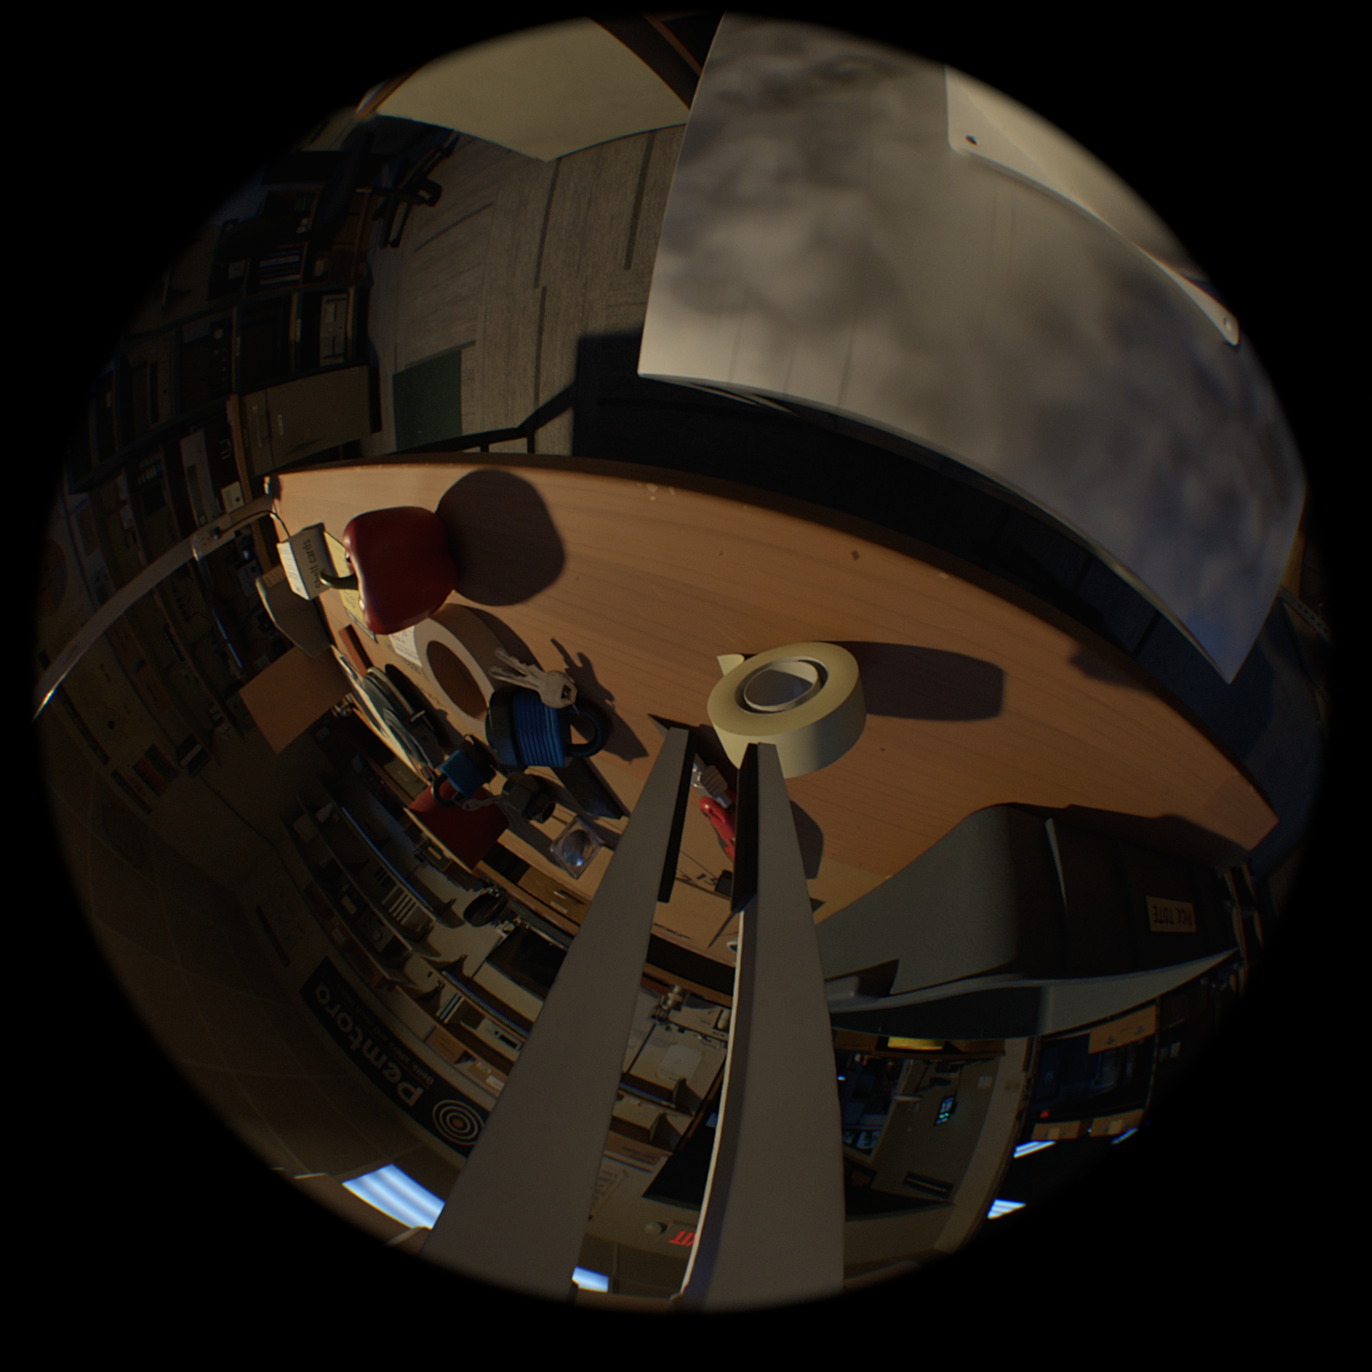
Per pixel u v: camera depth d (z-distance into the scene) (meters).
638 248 0.577
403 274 0.726
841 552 0.119
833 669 0.119
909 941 0.133
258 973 0.631
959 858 0.134
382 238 0.495
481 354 0.922
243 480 0.684
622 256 0.603
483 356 0.925
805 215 0.051
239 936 0.714
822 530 0.118
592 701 0.226
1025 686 0.107
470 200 0.468
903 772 0.157
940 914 0.123
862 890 0.229
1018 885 0.096
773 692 0.142
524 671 0.208
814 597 0.132
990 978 0.068
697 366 0.098
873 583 0.119
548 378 0.914
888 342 0.070
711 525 0.134
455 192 0.427
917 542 0.130
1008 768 0.128
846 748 0.109
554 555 0.174
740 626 0.153
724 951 0.487
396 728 0.368
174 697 0.672
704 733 0.199
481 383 0.996
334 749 1.921
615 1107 0.977
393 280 0.750
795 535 0.122
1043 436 0.061
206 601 0.832
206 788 0.943
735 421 0.816
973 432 0.074
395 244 0.583
